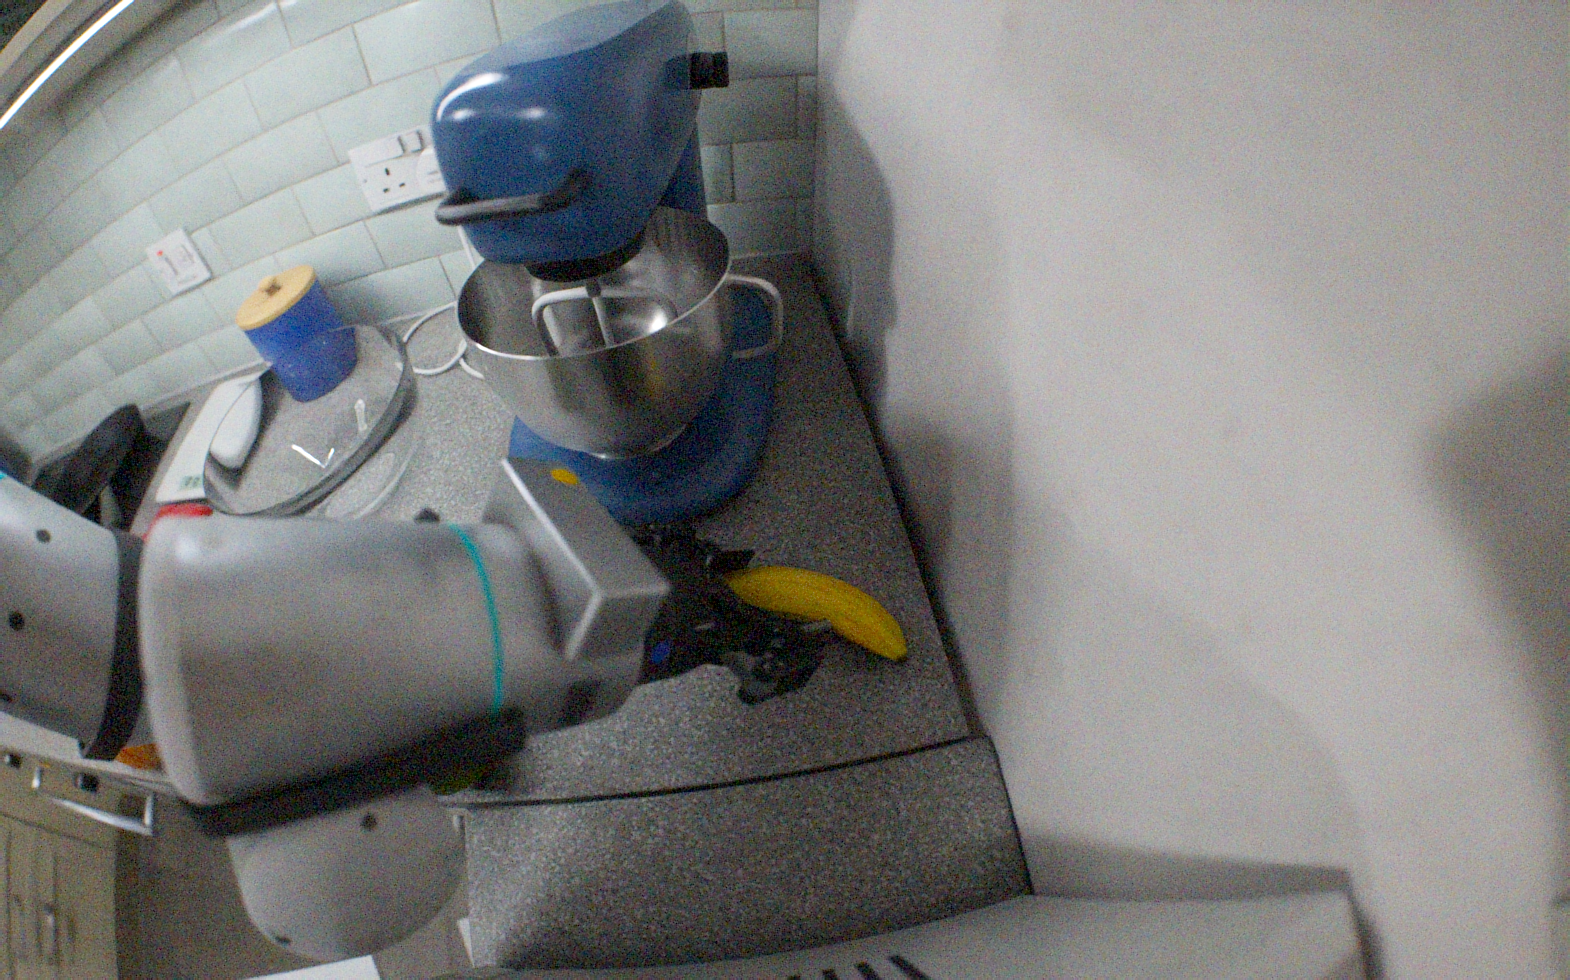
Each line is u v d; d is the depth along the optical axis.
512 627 0.194
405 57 0.414
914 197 0.367
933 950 0.215
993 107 0.239
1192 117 0.127
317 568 0.148
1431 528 0.080
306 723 0.132
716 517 0.481
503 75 0.222
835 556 0.457
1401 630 0.089
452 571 0.186
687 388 0.385
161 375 0.613
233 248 0.513
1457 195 0.053
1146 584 0.203
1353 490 0.104
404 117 0.468
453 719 0.175
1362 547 0.102
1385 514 0.094
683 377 0.371
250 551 0.135
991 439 0.329
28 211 0.299
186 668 0.104
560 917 0.306
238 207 0.473
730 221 0.668
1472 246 0.054
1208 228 0.138
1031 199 0.233
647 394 0.362
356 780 0.149
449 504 0.497
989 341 0.309
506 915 0.304
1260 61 0.093
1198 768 0.171
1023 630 0.317
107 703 0.133
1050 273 0.235
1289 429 0.125
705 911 0.311
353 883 0.156
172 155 0.380
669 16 0.311
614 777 0.362
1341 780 0.104
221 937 0.834
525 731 0.196
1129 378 0.197
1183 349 0.164
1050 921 0.203
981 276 0.301
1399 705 0.087
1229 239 0.131
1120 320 0.195
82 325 0.478
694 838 0.339
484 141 0.235
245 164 0.436
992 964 0.166
